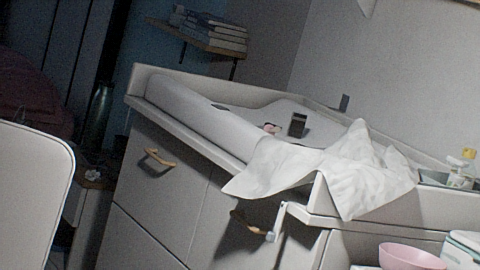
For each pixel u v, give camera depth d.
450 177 2.319
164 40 3.867
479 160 2.439
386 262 1.982
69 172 1.954
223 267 2.304
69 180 1.956
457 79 2.540
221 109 2.451
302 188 2.104
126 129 4.025
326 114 2.898
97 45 4.198
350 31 2.926
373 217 2.072
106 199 3.298
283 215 2.061
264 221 2.196
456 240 2.067
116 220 2.780
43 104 4.051
